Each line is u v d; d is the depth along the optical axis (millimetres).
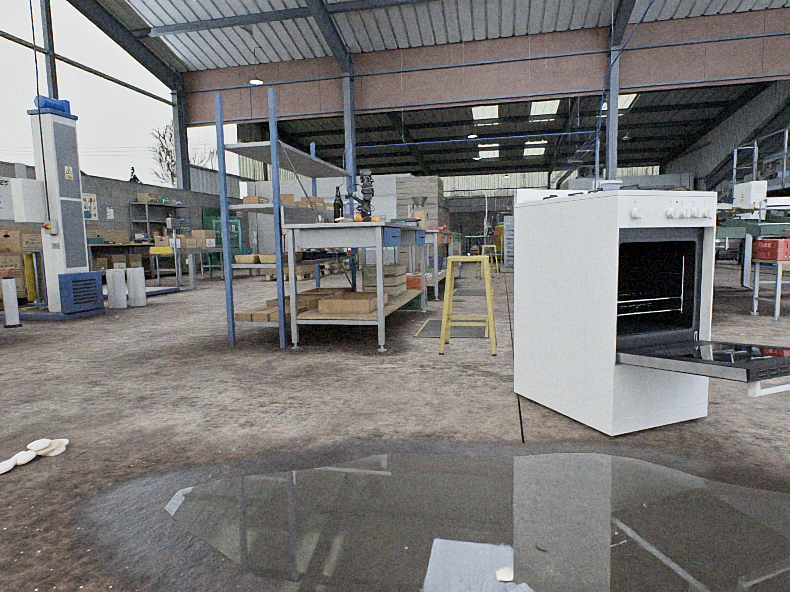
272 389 2623
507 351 3387
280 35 12920
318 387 2641
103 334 4424
